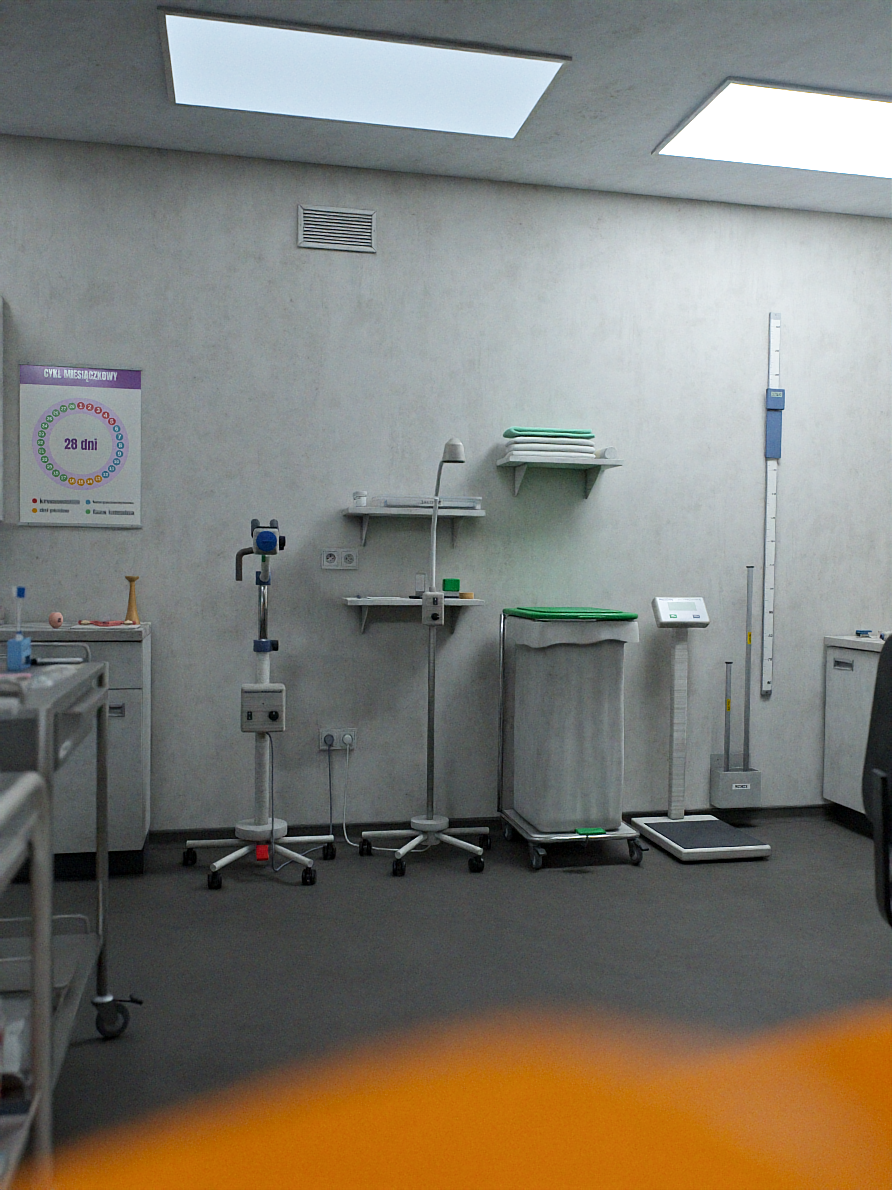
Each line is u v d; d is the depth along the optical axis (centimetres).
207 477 384.0
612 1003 252.4
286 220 386.7
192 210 379.4
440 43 296.6
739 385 427.8
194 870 357.6
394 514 383.3
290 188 386.6
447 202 399.3
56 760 171.1
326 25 289.1
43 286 369.6
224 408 384.4
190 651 384.9
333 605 395.6
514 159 382.0
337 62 308.2
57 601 374.4
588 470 412.2
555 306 409.9
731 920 313.6
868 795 203.8
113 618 378.7
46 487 371.9
